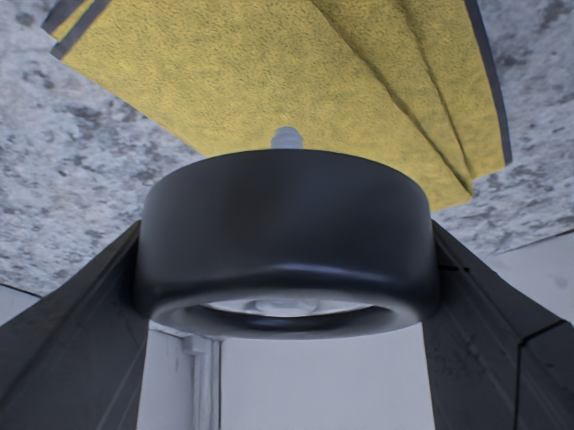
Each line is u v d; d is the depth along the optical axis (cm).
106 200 23.9
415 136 17.7
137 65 14.0
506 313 5.9
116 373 7.4
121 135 19.5
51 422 5.3
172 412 42.5
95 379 6.6
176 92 15.2
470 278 6.9
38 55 15.3
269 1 12.1
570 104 18.8
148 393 41.0
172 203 6.8
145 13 12.4
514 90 18.1
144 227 7.5
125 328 7.8
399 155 18.9
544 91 18.1
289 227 6.0
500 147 20.7
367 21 13.7
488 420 6.1
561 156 22.3
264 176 6.3
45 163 20.8
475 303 6.6
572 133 20.7
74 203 24.0
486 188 24.8
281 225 6.0
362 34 14.2
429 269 6.9
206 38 13.3
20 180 21.8
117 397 7.4
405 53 14.8
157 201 7.2
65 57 13.9
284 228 6.0
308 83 15.2
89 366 6.4
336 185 6.3
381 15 13.5
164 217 6.9
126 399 7.8
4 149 19.6
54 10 13.4
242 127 17.0
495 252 32.4
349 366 37.8
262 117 16.6
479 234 29.7
